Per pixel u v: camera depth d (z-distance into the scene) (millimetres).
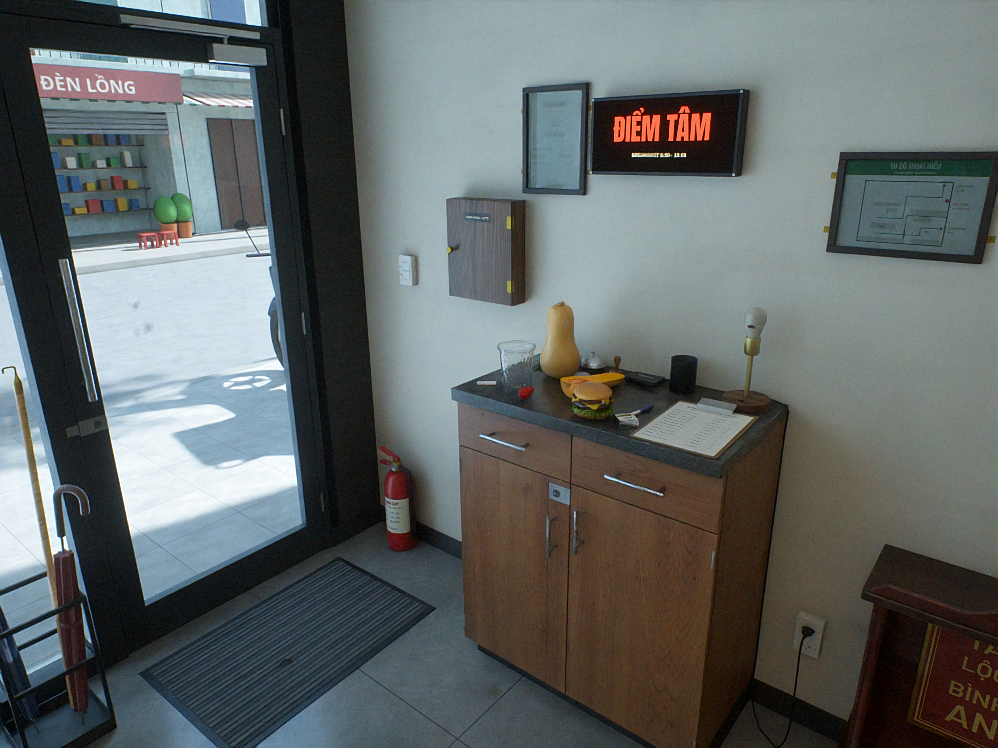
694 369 1992
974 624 1521
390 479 2998
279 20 2449
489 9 2226
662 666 1863
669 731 1906
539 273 2366
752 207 1852
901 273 1666
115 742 2114
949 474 1710
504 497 2093
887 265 1681
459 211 2420
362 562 3019
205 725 2169
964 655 1770
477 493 2168
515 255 2340
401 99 2573
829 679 2056
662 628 1830
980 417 1636
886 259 1679
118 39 2062
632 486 1721
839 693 2047
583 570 1960
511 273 2342
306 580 2887
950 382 1658
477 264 2429
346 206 2832
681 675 1829
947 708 1831
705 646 1756
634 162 1989
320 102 2642
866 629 1945
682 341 2085
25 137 1928
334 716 2202
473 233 2404
